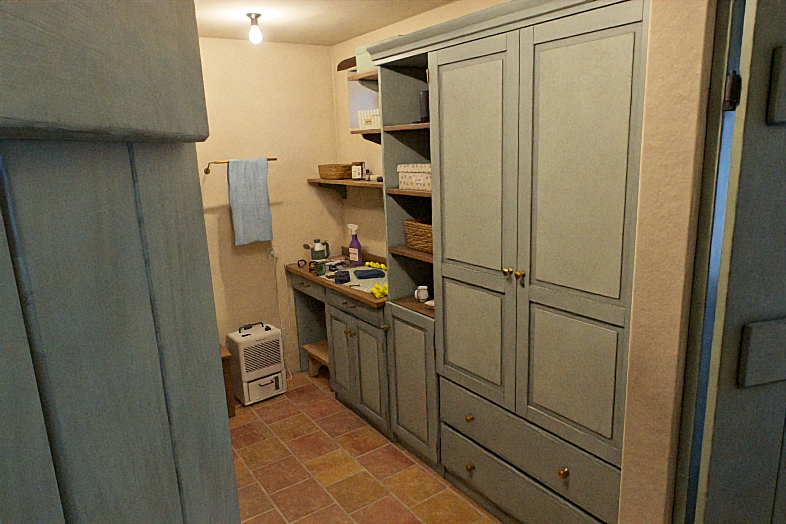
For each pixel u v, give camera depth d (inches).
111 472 8.82
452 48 85.92
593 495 76.55
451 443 103.62
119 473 9.15
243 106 142.31
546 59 71.52
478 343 92.40
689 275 42.18
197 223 16.47
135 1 9.39
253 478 112.32
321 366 167.63
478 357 92.99
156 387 11.43
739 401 42.55
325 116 156.29
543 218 76.23
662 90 41.29
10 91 5.24
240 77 140.65
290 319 160.43
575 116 69.21
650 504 48.02
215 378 17.45
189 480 13.48
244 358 140.23
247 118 143.42
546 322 78.86
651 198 43.40
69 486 7.43
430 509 100.65
